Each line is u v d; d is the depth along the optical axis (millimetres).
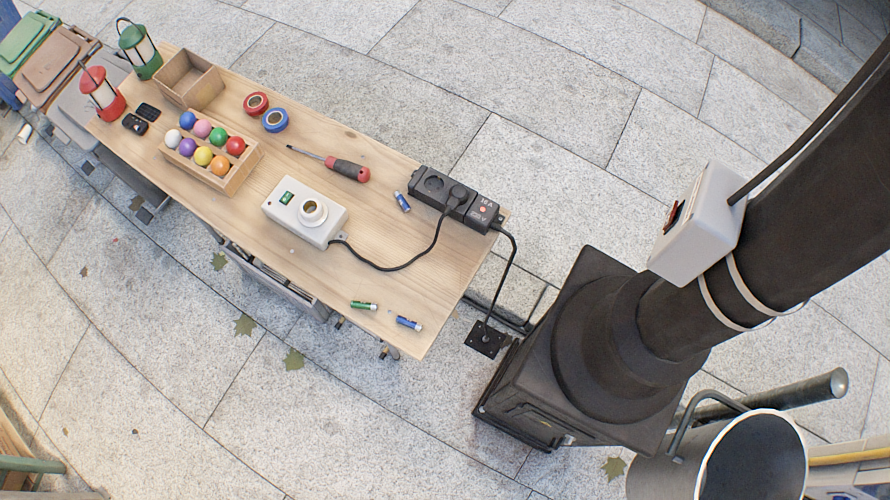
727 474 1055
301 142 1096
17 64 1524
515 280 1714
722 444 1075
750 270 383
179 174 1065
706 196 398
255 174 1063
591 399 761
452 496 1520
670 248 442
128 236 1865
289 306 1769
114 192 1948
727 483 1039
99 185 1965
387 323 941
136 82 1185
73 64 1481
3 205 1926
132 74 1199
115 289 1771
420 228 1017
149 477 1486
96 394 1596
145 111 1139
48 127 1945
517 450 1582
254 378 1662
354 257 991
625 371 657
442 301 959
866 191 230
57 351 1651
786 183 328
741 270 397
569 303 837
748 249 381
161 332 1712
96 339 1685
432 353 1713
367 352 1710
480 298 1716
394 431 1606
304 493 1509
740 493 958
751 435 943
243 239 1003
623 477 1535
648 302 613
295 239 1005
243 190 1048
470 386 1669
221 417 1600
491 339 1728
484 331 1739
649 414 756
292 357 1694
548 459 1569
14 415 1510
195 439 1561
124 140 1107
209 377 1655
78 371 1626
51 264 1804
